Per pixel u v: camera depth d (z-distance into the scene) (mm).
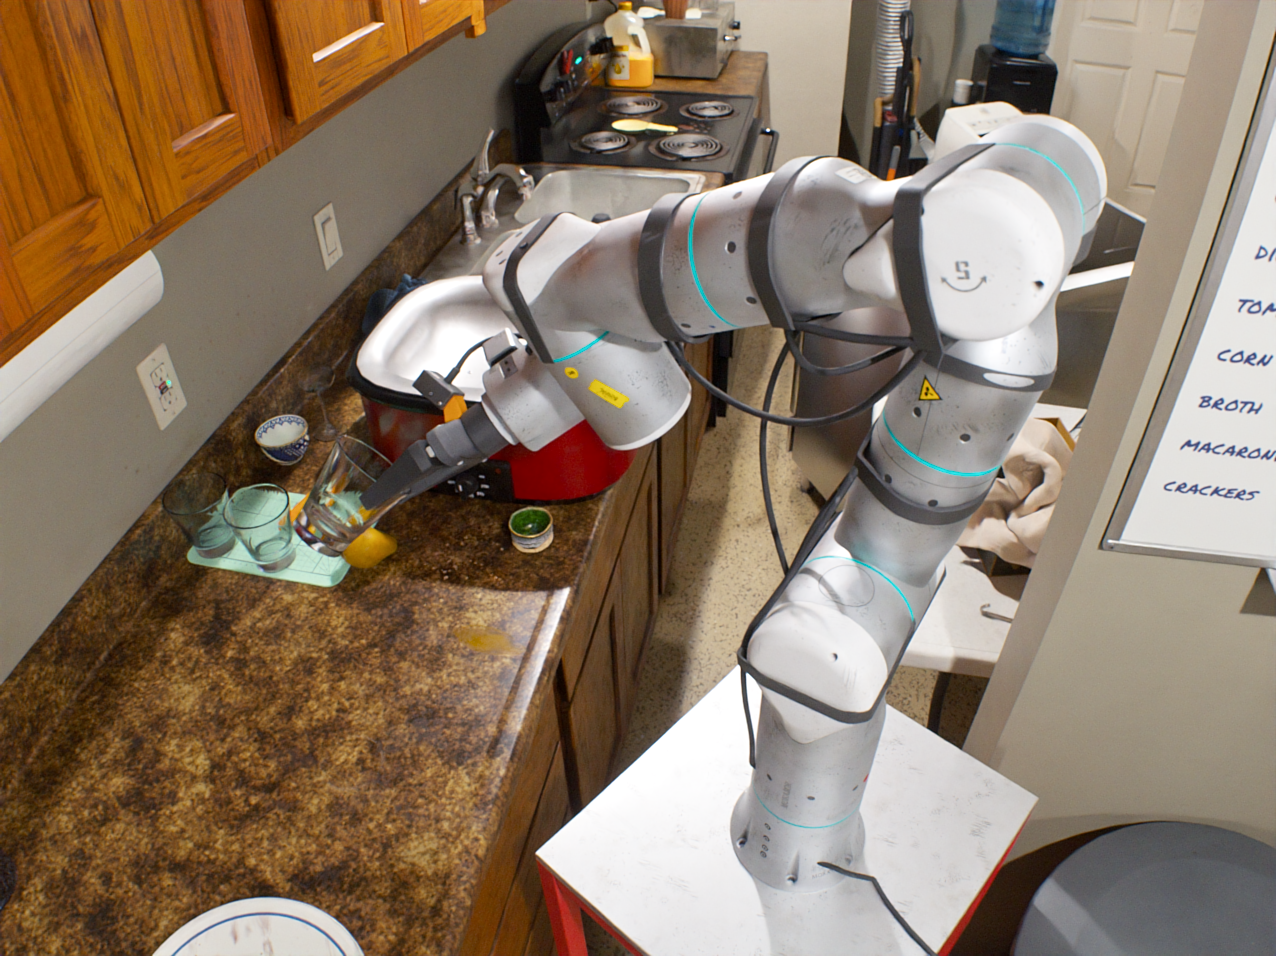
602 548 1499
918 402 653
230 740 1079
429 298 1532
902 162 3826
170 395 1296
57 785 1014
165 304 1265
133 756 1054
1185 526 890
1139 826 1193
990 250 488
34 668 1045
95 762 1044
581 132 2797
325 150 1642
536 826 1255
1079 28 3845
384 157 1876
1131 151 4137
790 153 3827
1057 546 1032
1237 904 1064
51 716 1078
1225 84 654
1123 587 968
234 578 1299
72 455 1114
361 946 881
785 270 587
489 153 2408
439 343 1531
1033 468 1462
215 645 1199
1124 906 1083
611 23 3119
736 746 1129
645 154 2633
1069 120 4119
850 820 936
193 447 1372
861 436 2361
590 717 1606
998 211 475
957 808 1050
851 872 964
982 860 995
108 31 688
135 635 1209
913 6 3890
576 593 1286
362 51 1115
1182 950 1020
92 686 1137
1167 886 1098
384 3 1149
